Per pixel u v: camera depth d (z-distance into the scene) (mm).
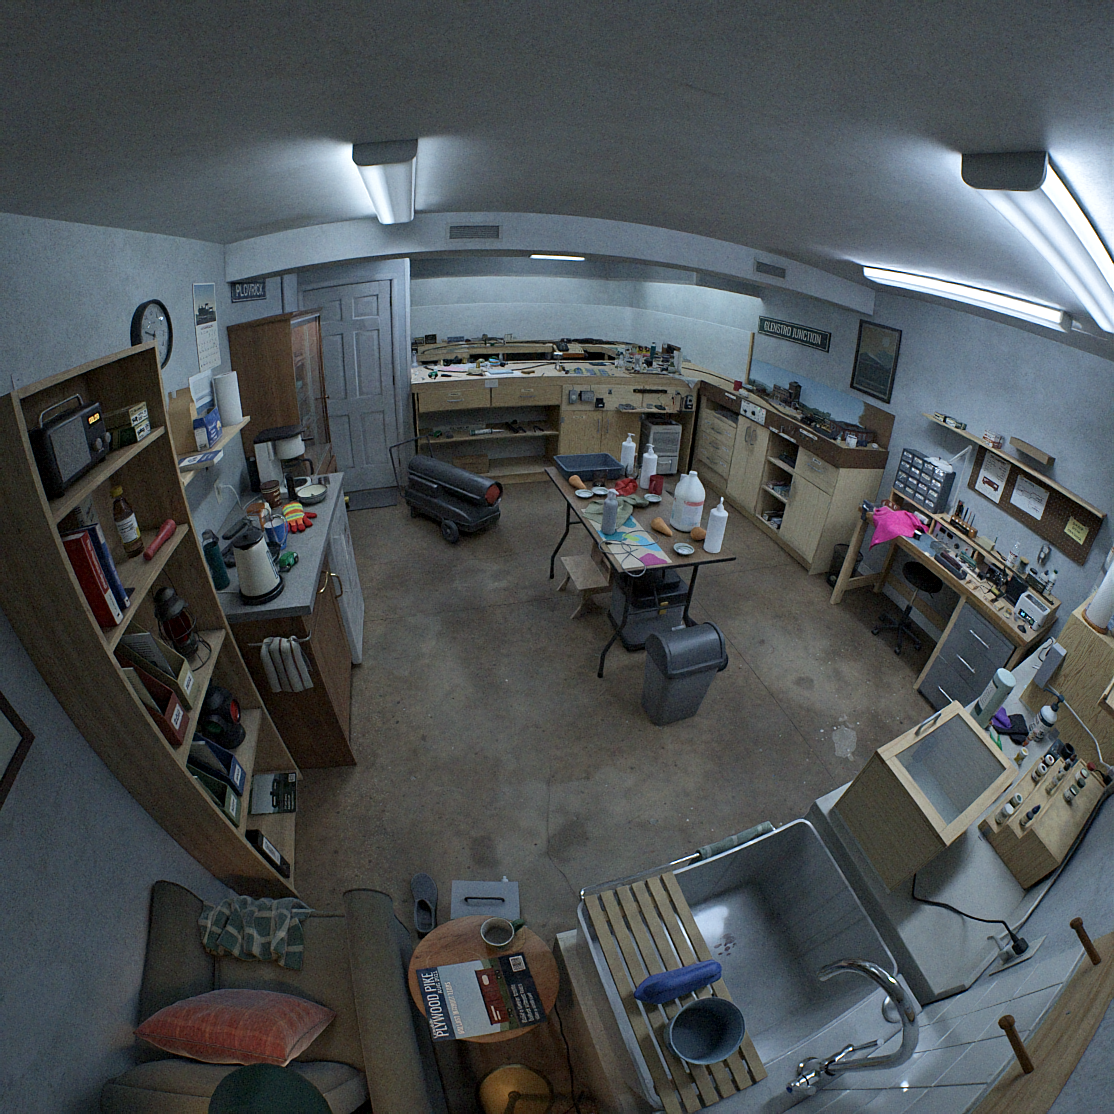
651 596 2522
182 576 1256
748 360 4536
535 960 914
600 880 1591
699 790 1944
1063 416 1513
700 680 2141
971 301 1355
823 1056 435
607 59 453
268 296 2586
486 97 622
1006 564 1927
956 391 2292
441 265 5223
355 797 1846
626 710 2362
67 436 617
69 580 593
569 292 6558
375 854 1625
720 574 3444
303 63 373
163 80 285
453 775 2001
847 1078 365
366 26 317
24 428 443
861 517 2739
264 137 616
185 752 961
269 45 301
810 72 360
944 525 2334
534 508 4240
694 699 2226
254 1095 226
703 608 3093
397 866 1592
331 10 265
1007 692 881
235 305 2019
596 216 2117
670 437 4737
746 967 839
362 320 3673
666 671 2041
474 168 1182
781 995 749
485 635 2821
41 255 539
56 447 581
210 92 365
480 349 5944
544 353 6233
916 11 168
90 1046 349
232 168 737
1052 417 1592
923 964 521
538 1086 860
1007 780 647
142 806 945
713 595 3218
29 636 603
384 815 1789
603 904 782
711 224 1908
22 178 323
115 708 761
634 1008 583
